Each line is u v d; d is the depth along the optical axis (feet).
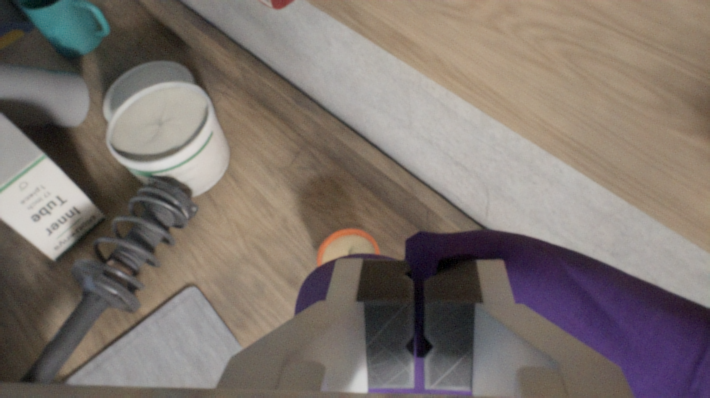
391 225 2.216
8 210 2.057
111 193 2.484
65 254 2.343
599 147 1.132
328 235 2.229
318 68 2.090
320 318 0.301
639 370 0.368
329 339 0.296
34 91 2.431
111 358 2.059
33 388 0.221
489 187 1.717
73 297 2.229
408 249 0.361
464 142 1.653
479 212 1.877
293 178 2.399
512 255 0.366
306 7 1.841
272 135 2.542
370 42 1.681
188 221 2.351
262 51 2.413
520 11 1.050
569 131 1.168
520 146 1.456
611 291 0.375
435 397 0.210
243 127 2.590
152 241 2.157
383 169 2.079
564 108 1.134
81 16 2.885
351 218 2.256
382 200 2.283
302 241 2.229
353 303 0.316
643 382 0.370
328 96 2.194
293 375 0.257
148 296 2.188
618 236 1.396
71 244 2.339
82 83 2.648
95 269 1.967
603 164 1.156
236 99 2.691
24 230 2.145
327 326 0.294
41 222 2.183
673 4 0.818
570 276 0.371
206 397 0.212
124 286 2.075
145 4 3.058
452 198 1.962
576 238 1.542
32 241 2.195
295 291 2.118
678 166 1.010
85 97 2.643
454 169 1.810
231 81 2.761
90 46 2.992
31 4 2.902
